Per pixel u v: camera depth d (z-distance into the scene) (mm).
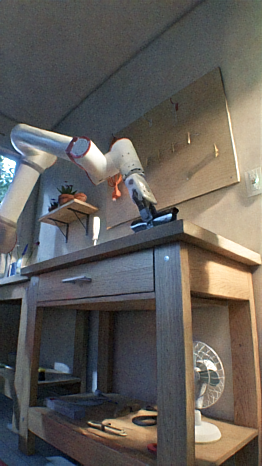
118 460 692
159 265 747
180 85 1539
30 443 1039
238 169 1162
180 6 1600
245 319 958
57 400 1099
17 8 1600
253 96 1176
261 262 1008
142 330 1349
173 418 611
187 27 1607
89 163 886
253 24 1246
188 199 1308
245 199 1110
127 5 1606
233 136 1213
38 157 1161
